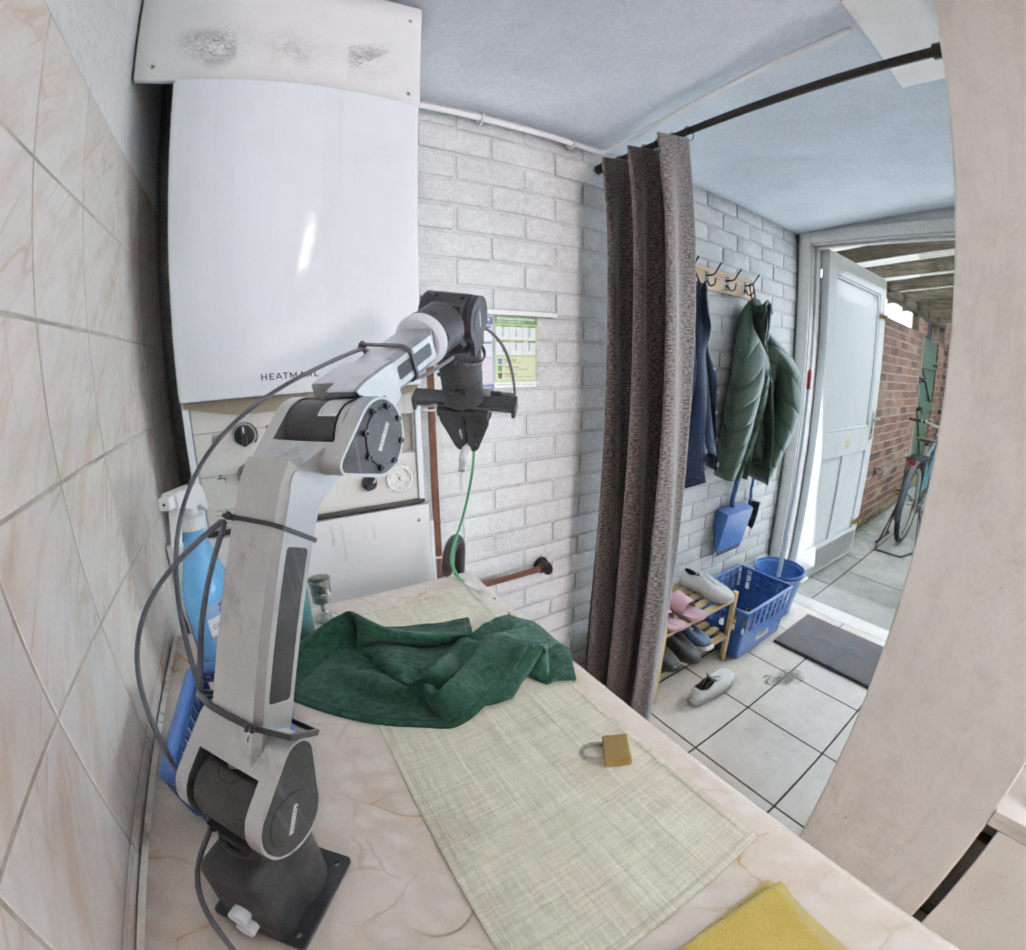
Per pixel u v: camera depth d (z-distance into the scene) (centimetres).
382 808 38.5
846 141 107.4
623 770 42.9
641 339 121.5
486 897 30.0
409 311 81.5
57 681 25.8
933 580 65.5
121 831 27.5
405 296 80.3
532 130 113.9
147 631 51.1
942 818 60.7
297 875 26.9
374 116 68.1
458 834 36.0
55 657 26.5
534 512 149.8
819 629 205.2
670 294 109.6
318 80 63.2
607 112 108.8
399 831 36.1
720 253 171.0
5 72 18.0
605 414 136.0
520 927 27.5
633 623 147.2
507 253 124.0
